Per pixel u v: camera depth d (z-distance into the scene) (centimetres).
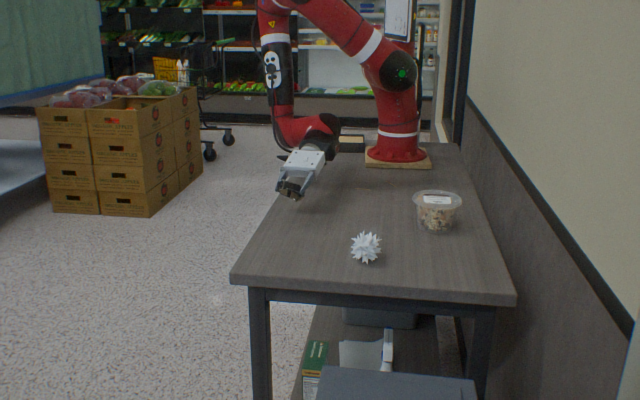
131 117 320.9
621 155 72.7
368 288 105.4
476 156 196.0
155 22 661.7
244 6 592.0
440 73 396.2
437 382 102.2
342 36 147.2
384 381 101.7
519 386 118.5
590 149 84.2
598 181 80.3
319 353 140.7
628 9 72.9
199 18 651.8
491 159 166.1
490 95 175.4
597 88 82.6
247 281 109.1
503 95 154.3
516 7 143.1
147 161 335.2
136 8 609.3
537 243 110.2
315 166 135.7
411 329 182.2
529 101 124.0
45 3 338.2
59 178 341.8
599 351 75.9
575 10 94.9
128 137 325.7
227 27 650.3
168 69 449.7
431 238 125.1
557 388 93.1
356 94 576.1
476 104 204.5
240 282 109.4
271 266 111.6
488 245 121.5
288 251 118.4
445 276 107.7
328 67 648.0
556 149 101.7
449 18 382.6
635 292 66.5
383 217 137.3
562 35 101.6
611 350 71.9
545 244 104.6
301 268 110.8
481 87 194.7
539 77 116.4
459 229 130.1
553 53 106.9
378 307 109.9
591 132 84.2
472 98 216.0
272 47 155.5
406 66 153.3
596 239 79.9
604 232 77.1
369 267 111.3
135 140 325.5
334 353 169.7
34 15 328.1
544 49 113.6
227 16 645.8
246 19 643.6
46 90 347.9
